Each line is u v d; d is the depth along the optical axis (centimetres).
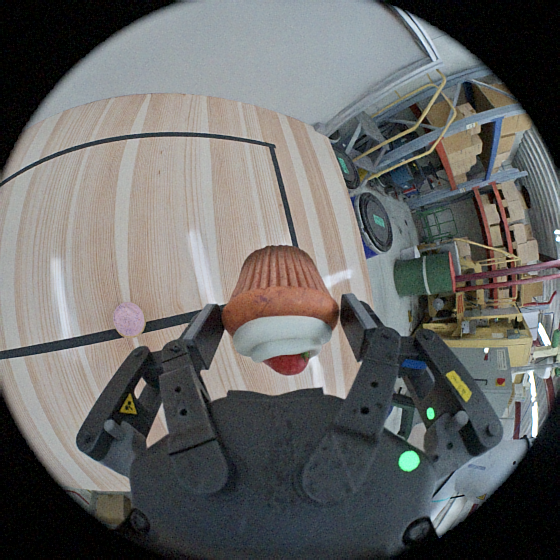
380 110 117.6
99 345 21.9
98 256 23.4
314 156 57.7
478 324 176.9
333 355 51.3
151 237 29.5
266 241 43.2
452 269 190.6
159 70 19.6
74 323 19.3
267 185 45.1
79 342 19.4
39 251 14.5
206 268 35.1
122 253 26.2
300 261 11.1
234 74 30.6
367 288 64.0
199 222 35.0
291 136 53.0
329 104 48.3
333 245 55.9
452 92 62.8
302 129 57.1
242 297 9.0
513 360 97.3
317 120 57.8
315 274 11.2
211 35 14.0
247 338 8.9
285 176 48.8
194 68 24.0
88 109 15.4
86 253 21.8
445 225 388.0
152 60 14.8
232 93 38.5
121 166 25.3
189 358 6.4
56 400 12.4
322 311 9.1
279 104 47.4
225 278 37.1
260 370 38.8
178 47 14.4
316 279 10.3
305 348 8.9
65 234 18.7
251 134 44.1
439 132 91.2
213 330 10.0
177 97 31.3
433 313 284.3
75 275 20.3
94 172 21.6
